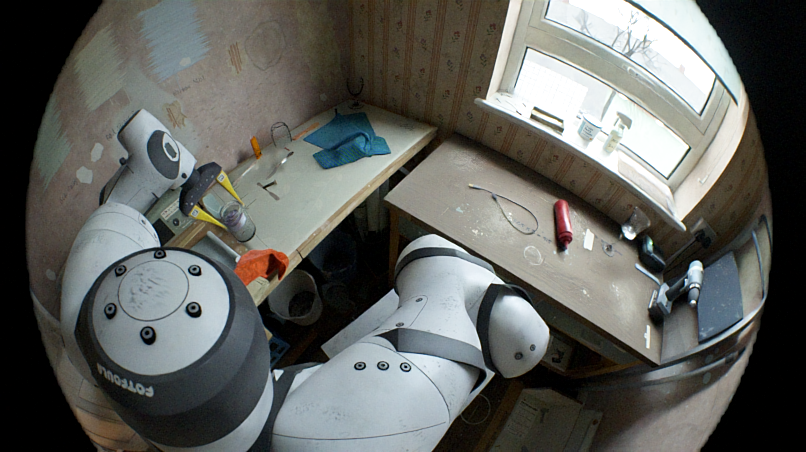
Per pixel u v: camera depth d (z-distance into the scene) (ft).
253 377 0.260
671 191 2.192
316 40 2.801
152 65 1.245
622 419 1.932
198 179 1.388
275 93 2.832
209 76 1.905
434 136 3.544
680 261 2.092
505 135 3.044
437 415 0.429
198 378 0.183
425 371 0.489
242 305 0.299
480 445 3.013
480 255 2.262
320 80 3.350
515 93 2.987
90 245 0.281
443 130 3.615
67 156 0.719
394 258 3.668
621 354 1.903
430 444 0.395
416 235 2.868
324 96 3.622
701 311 1.354
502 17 1.946
